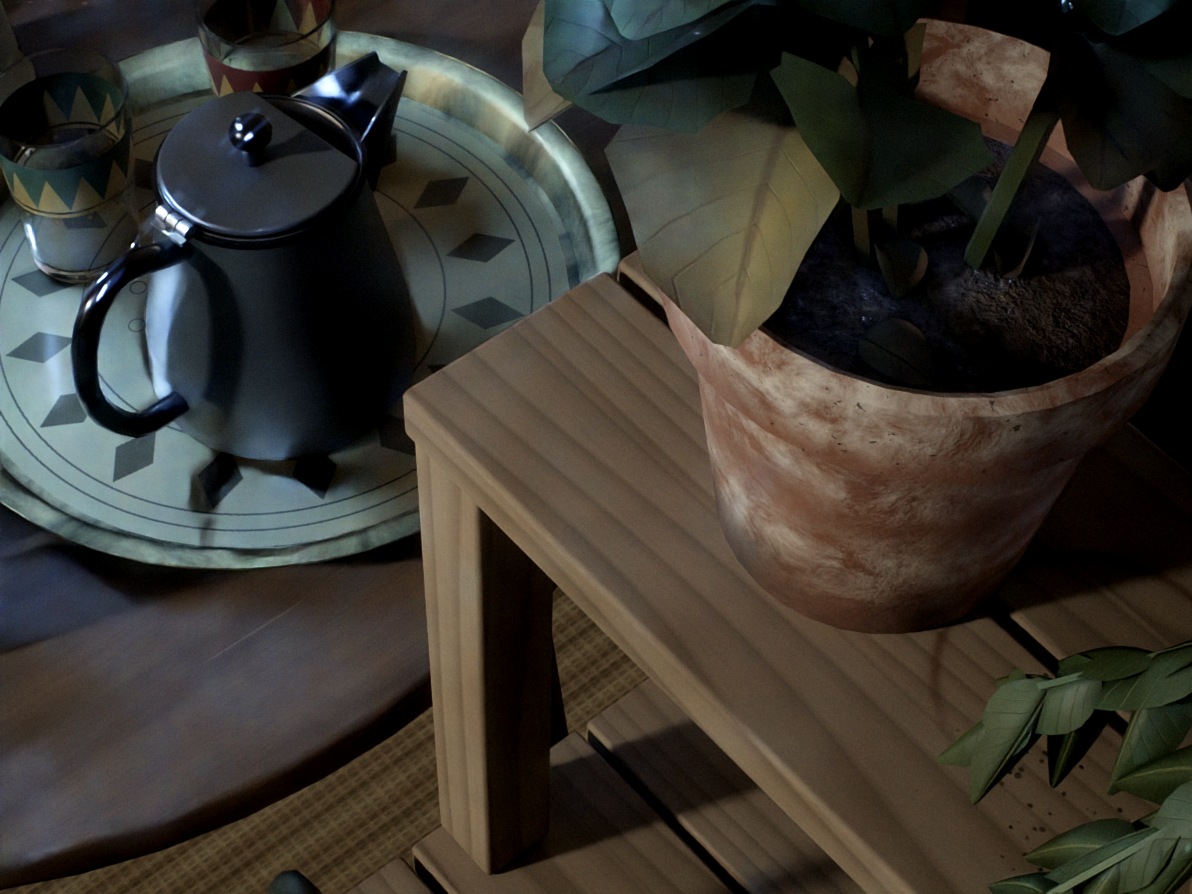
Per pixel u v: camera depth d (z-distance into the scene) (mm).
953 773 510
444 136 928
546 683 683
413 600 789
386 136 793
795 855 763
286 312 768
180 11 980
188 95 941
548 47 387
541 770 724
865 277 480
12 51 927
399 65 936
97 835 727
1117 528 555
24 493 790
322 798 1240
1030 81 502
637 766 784
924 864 495
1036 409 435
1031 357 469
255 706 760
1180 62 392
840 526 489
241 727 755
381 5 984
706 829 769
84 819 730
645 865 760
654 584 541
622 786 778
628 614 536
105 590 788
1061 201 498
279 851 1218
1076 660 431
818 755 512
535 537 554
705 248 399
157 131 927
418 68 934
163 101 939
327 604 787
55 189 822
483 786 705
